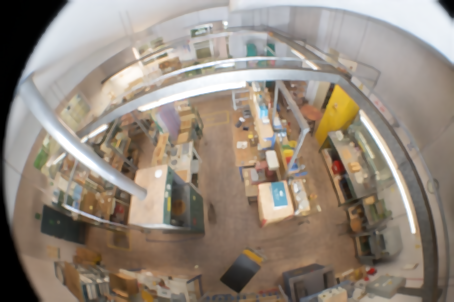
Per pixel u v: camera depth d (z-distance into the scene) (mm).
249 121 3361
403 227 1583
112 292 1176
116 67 3462
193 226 2380
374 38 1251
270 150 2536
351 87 1326
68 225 1773
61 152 1200
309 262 2604
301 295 1606
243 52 4793
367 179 2545
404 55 859
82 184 1774
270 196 1876
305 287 1721
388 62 1283
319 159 3867
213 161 3894
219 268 2599
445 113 551
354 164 2650
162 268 2487
